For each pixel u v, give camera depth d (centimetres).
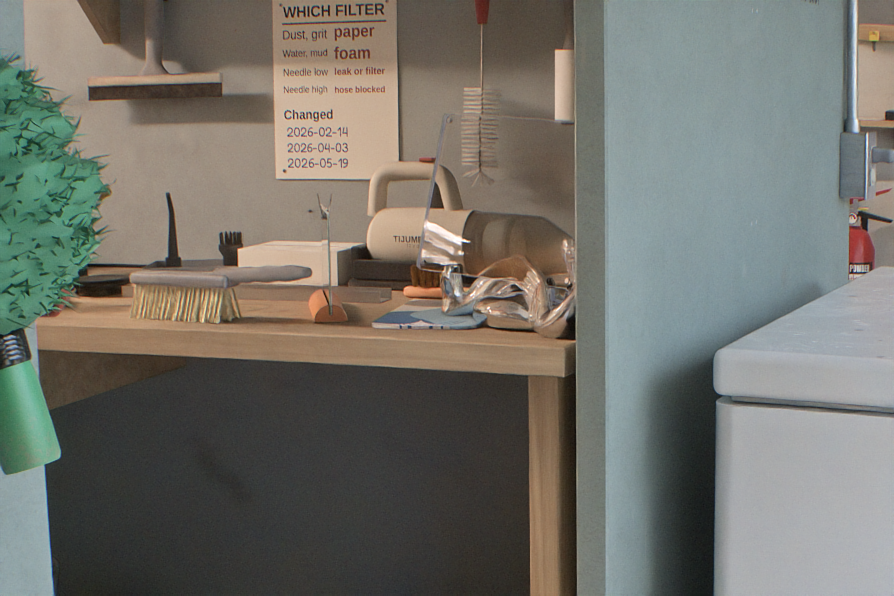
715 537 237.1
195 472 316.3
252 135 296.5
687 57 239.5
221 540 317.9
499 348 228.0
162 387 314.4
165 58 298.4
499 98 278.5
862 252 486.2
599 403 224.7
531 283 236.1
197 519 318.6
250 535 315.6
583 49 213.9
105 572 328.3
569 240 227.9
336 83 288.7
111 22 297.3
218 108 297.4
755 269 276.4
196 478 316.5
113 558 326.9
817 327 245.9
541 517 235.1
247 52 293.0
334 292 262.8
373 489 305.0
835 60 310.5
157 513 321.2
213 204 302.1
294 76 290.9
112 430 320.2
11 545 122.7
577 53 214.3
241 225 301.3
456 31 279.8
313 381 303.9
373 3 283.0
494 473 296.6
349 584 311.1
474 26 278.6
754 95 268.5
